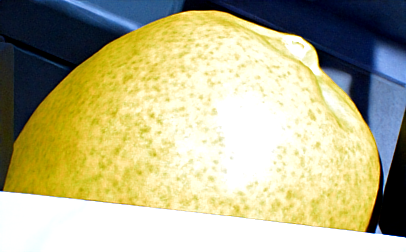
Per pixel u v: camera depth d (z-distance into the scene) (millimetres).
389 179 126
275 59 111
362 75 1162
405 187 117
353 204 110
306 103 107
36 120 123
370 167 114
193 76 106
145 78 108
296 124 104
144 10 203
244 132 102
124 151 103
